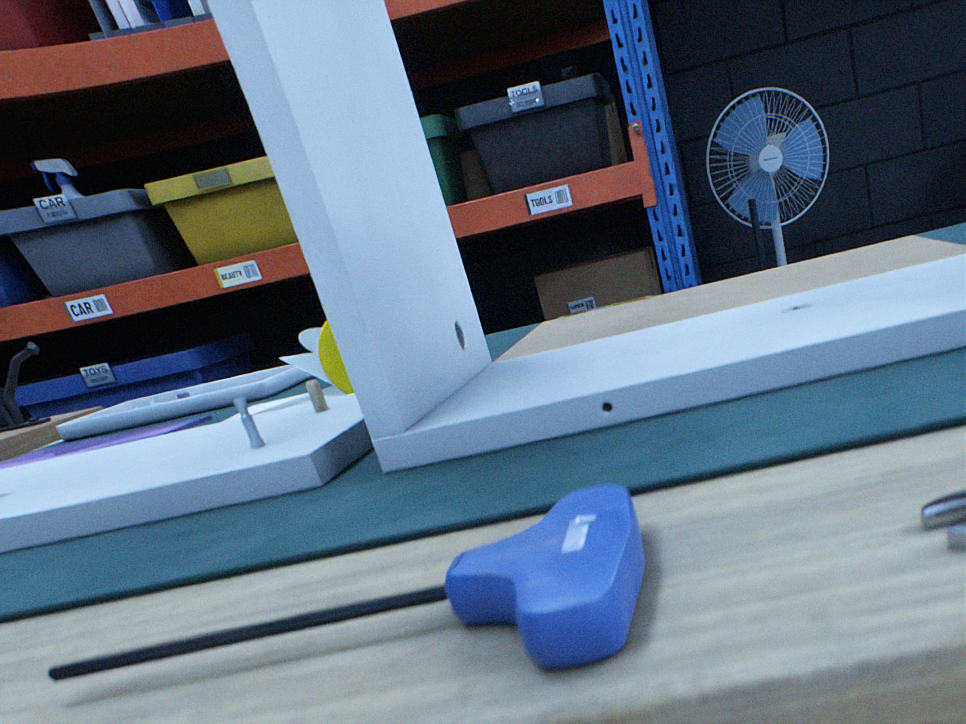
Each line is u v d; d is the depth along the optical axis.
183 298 2.621
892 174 3.607
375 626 0.263
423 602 0.249
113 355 3.961
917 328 0.407
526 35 3.196
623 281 3.259
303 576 0.325
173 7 2.502
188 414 0.890
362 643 0.253
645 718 0.191
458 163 2.732
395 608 0.250
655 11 3.410
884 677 0.186
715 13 3.406
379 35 0.512
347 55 0.456
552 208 2.502
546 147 2.540
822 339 0.413
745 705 0.190
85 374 2.788
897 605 0.202
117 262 2.691
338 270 0.403
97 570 0.383
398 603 0.249
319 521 0.377
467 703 0.205
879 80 3.480
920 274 0.538
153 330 3.912
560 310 3.312
